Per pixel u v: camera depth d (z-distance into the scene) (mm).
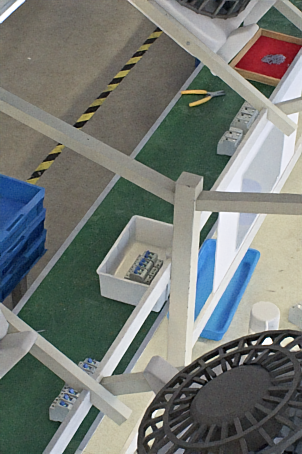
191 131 4216
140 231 3688
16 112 2158
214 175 4011
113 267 3570
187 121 4266
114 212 3837
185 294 2251
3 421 3123
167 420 1627
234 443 1519
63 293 3524
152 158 4079
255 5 2838
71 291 3532
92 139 2156
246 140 2540
